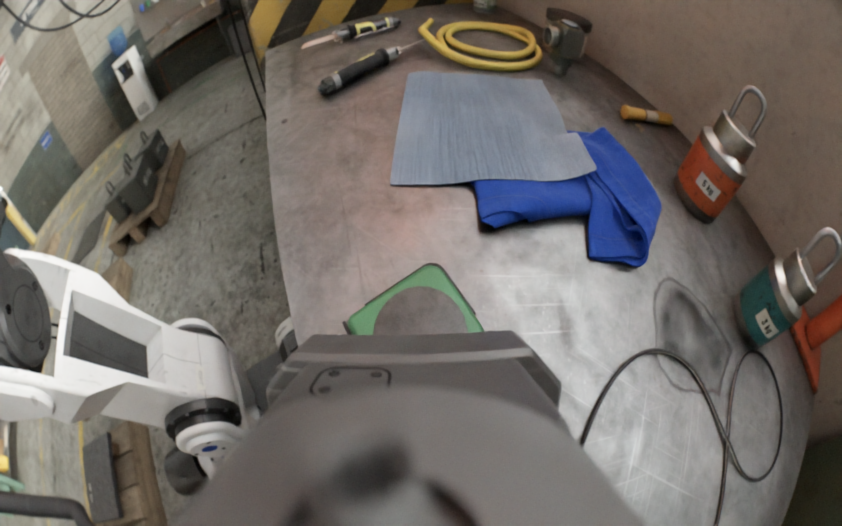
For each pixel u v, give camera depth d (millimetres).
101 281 191
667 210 276
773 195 246
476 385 79
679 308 213
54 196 1646
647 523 128
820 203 144
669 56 358
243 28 2518
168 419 257
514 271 232
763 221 281
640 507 136
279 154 310
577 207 249
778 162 217
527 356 97
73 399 104
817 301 171
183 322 350
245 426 399
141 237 1239
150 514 503
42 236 1422
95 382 136
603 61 515
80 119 1566
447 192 274
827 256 142
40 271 99
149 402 224
